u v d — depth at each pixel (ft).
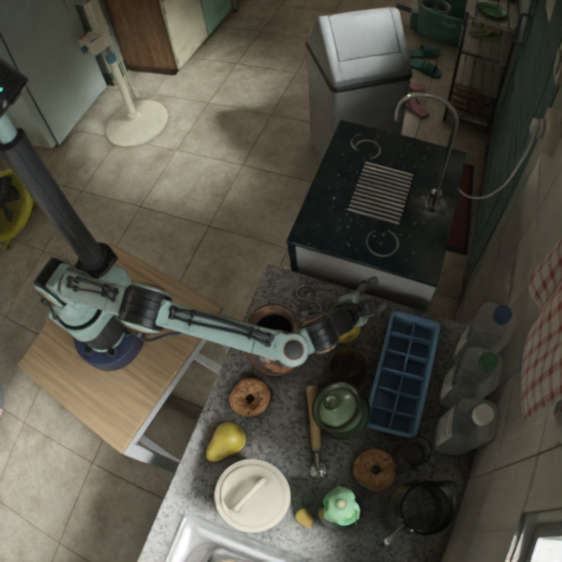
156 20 8.079
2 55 6.250
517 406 2.528
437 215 3.674
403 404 3.270
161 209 7.700
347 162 3.979
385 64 5.768
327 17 5.481
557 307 1.689
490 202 6.208
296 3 10.468
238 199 7.673
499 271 4.244
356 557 2.810
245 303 6.806
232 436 3.053
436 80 8.800
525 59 5.363
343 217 3.719
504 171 5.589
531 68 4.836
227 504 2.620
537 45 4.585
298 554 2.849
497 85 7.343
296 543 2.886
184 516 3.001
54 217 2.664
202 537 2.927
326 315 2.350
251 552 2.864
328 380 3.405
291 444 3.209
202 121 8.607
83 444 5.975
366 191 3.825
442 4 9.261
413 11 9.291
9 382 6.447
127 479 5.734
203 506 3.038
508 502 2.065
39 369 3.576
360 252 3.564
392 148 4.026
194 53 9.706
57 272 2.641
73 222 2.797
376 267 3.500
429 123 8.226
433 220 3.654
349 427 3.061
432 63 8.816
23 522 5.434
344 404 3.027
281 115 8.523
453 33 9.046
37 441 6.007
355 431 3.105
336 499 2.584
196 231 7.441
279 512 2.600
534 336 1.901
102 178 8.150
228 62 9.436
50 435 6.046
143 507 5.554
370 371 3.412
